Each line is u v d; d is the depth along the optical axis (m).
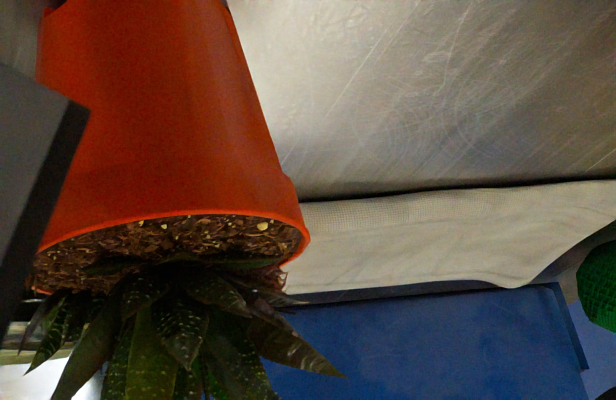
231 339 0.334
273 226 0.316
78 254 0.305
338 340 0.759
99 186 0.299
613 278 0.715
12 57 0.368
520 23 0.404
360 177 0.536
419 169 0.539
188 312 0.302
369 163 0.520
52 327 0.335
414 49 0.411
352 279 0.702
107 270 0.311
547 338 0.799
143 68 0.315
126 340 0.328
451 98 0.461
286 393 0.735
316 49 0.398
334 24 0.382
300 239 0.336
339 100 0.445
